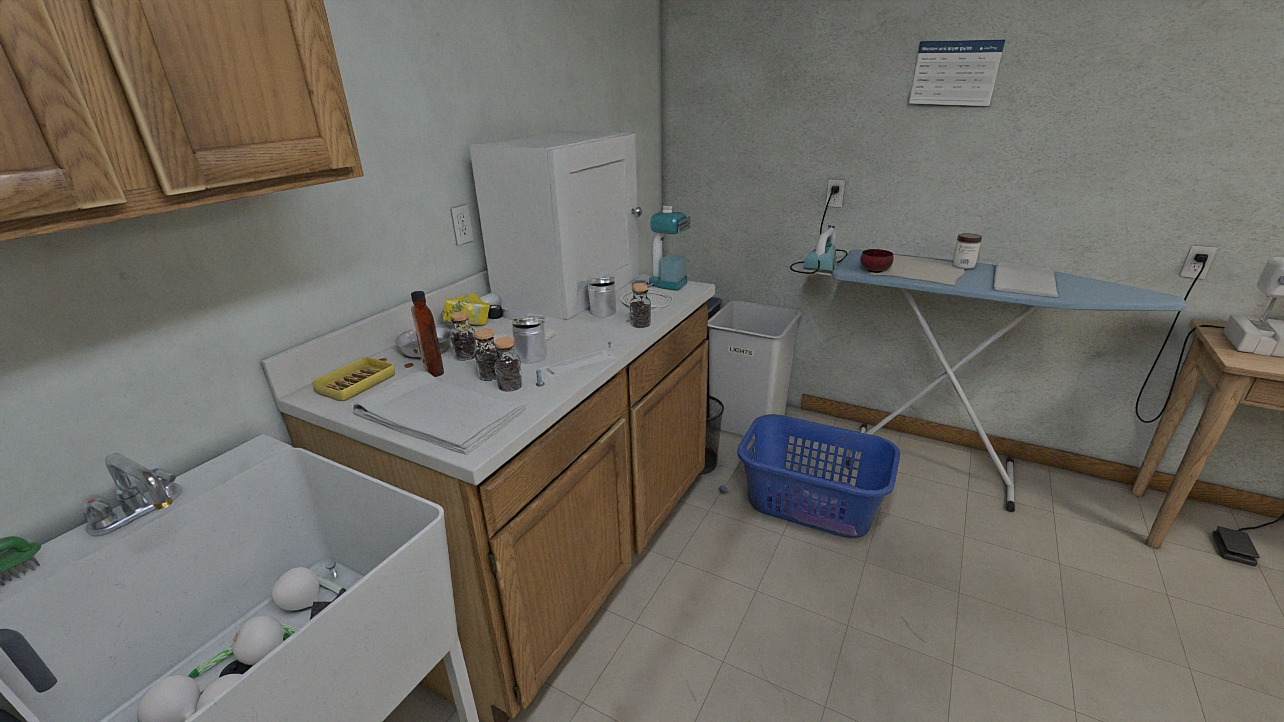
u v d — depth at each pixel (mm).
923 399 2752
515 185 1689
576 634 1689
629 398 1732
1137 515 2301
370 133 1495
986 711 1620
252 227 1293
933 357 2651
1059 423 2512
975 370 2587
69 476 1099
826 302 2783
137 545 1088
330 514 1345
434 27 1598
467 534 1253
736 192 2772
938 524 2280
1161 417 2278
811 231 2679
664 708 1647
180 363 1223
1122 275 2197
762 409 2727
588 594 1723
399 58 1524
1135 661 1745
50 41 737
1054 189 2188
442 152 1706
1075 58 2011
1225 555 2086
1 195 726
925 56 2207
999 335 2281
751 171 2697
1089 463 2510
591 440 1538
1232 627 1841
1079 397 2435
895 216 2486
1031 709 1622
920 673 1725
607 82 2353
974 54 2136
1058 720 1594
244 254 1289
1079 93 2043
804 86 2447
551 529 1465
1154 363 2187
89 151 789
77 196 788
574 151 1670
